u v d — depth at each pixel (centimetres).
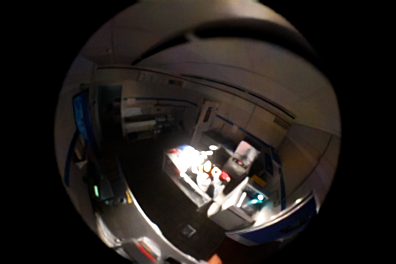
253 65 53.9
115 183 83.2
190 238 94.4
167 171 215.3
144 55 78.3
